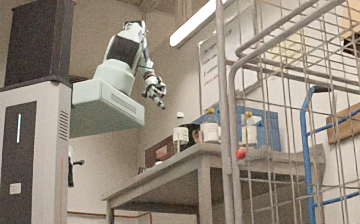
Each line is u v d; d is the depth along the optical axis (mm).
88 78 4026
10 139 1709
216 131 2157
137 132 4109
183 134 2319
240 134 2424
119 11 4395
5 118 1746
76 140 3813
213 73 3253
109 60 1980
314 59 2520
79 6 4194
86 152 3826
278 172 2214
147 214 3745
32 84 1758
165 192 2678
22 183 1635
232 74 1366
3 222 1609
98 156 3869
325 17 2502
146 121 3997
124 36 2076
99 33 4220
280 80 2711
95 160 3845
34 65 1805
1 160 1695
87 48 4115
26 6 1918
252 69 1474
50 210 1591
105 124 1995
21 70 1818
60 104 1738
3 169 1678
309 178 2093
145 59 2647
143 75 2701
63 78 1805
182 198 2844
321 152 2340
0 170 1683
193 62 3518
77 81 3964
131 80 1996
